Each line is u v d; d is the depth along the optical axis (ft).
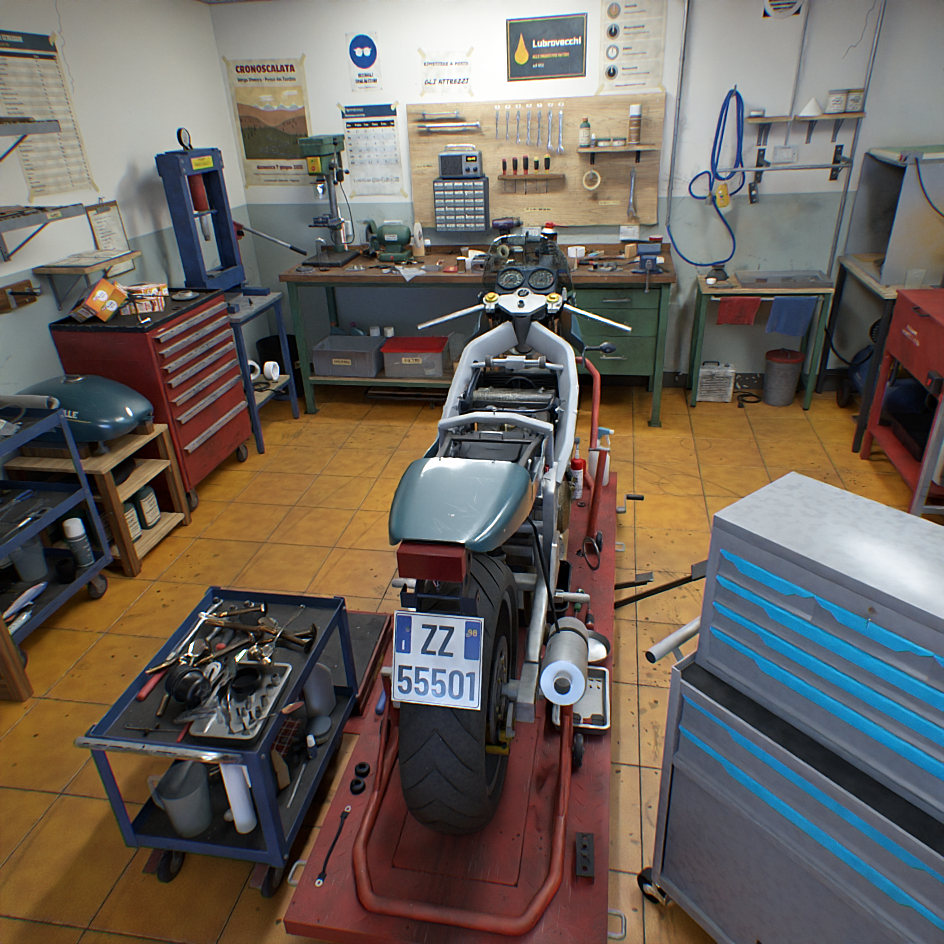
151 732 5.634
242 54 14.522
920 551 4.025
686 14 12.816
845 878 4.310
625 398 15.525
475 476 5.030
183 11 13.457
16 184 9.958
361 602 9.603
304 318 16.846
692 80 13.324
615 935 5.190
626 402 15.326
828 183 13.681
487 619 5.005
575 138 14.005
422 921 5.257
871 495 11.539
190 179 12.473
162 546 11.037
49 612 8.804
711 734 4.829
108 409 9.665
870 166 13.320
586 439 13.789
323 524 11.408
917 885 3.933
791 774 4.348
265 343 16.308
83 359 10.702
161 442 10.868
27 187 10.131
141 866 6.453
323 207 15.590
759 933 5.076
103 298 10.499
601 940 5.099
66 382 9.807
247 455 13.564
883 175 13.349
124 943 5.891
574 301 8.084
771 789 4.528
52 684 8.512
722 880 5.214
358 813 6.047
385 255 14.633
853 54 12.749
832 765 4.220
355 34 13.980
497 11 13.392
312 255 16.120
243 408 12.859
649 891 5.930
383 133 14.680
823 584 3.988
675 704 4.955
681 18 12.942
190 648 6.272
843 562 3.959
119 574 10.428
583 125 13.579
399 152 14.790
